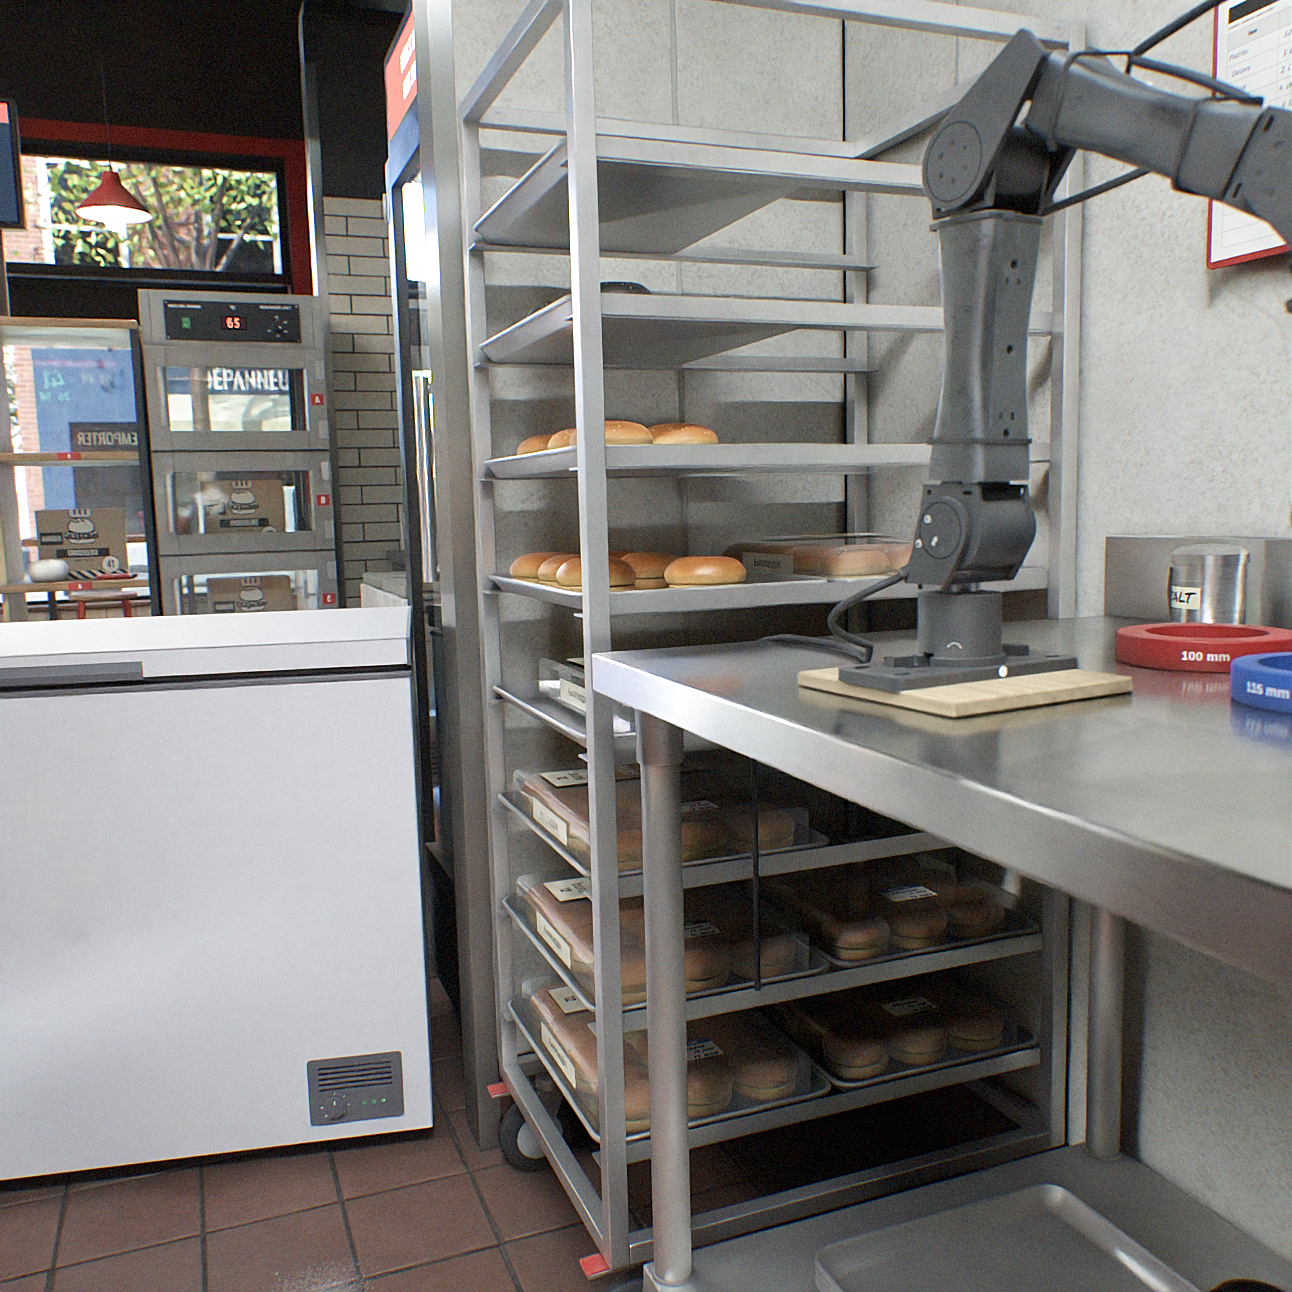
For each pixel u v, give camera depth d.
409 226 2.361
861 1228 1.341
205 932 1.831
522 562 1.656
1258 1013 1.312
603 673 1.182
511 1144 1.834
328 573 3.808
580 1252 1.658
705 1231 1.421
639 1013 1.383
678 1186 1.241
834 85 1.961
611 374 1.870
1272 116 0.654
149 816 1.794
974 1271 1.228
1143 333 1.399
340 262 4.026
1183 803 0.575
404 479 2.428
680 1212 1.245
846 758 0.749
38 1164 1.823
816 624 2.056
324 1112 1.897
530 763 1.889
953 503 0.867
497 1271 1.622
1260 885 0.461
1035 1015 1.671
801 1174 1.835
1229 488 1.299
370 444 4.126
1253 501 1.271
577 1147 1.929
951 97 1.653
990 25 1.391
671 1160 1.235
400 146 2.223
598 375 1.258
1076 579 1.533
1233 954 0.475
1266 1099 1.310
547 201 1.437
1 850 1.759
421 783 2.491
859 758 0.734
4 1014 1.788
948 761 0.679
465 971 1.935
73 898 1.787
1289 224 0.642
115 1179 1.872
